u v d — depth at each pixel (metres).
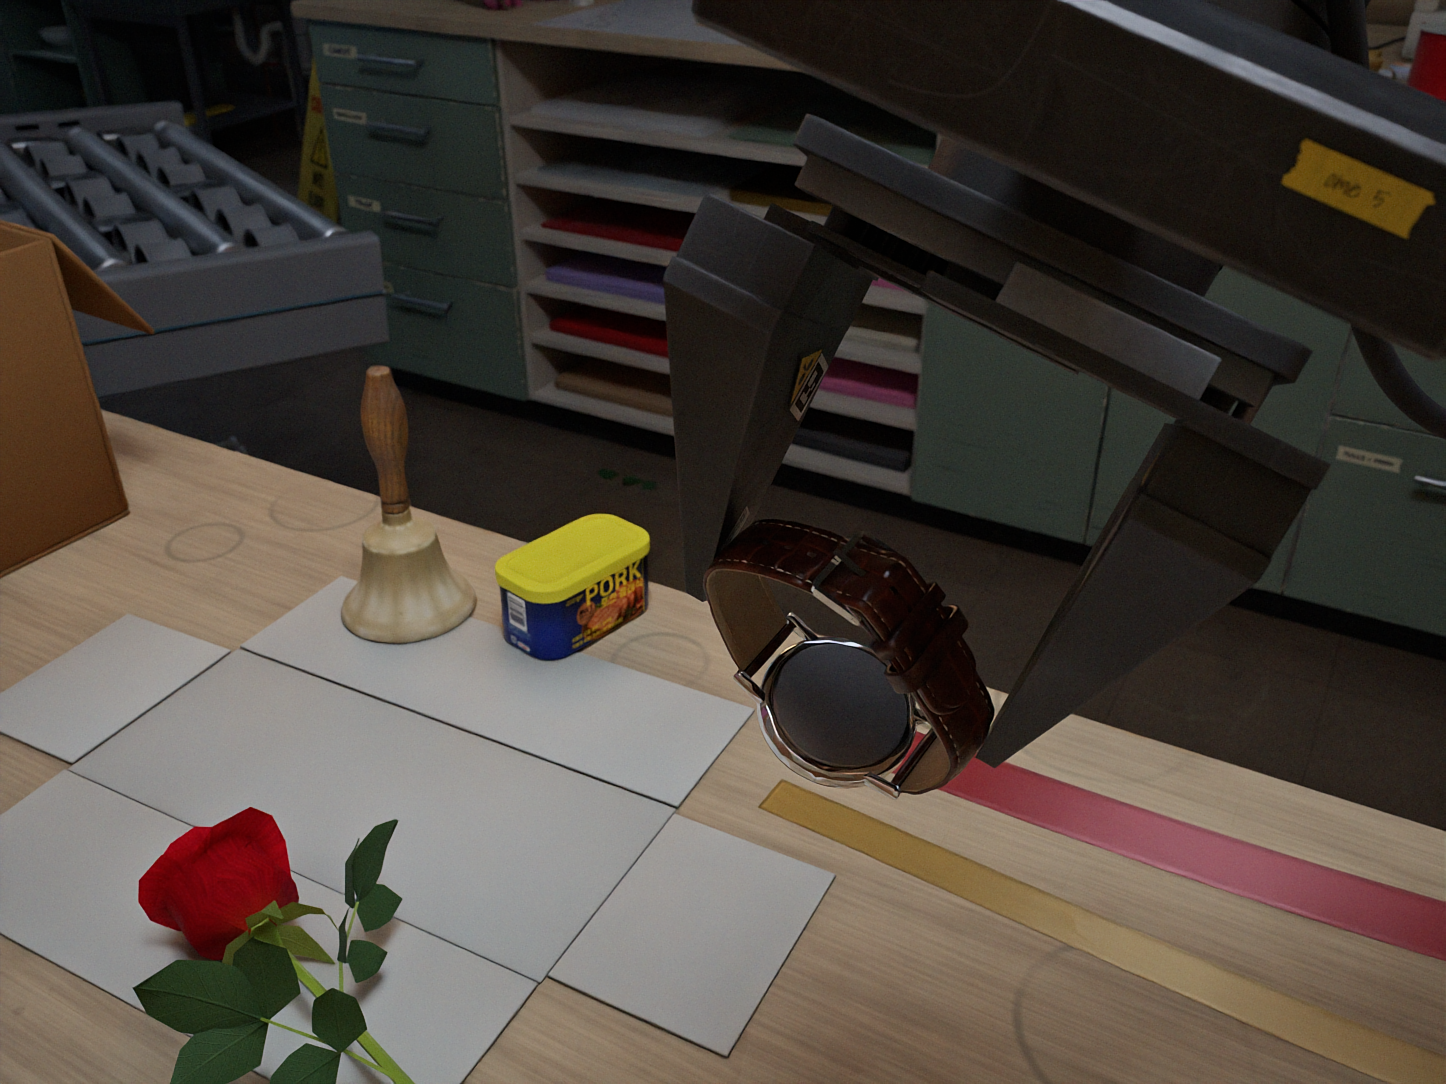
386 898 0.563
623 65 2.930
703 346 0.259
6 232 0.818
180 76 4.989
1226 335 0.223
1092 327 0.229
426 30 2.576
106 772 0.669
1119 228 0.234
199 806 0.646
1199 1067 0.515
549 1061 0.520
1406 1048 0.522
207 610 0.800
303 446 2.963
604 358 2.797
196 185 2.200
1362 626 2.268
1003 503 2.437
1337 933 0.573
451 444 2.965
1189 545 0.229
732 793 0.654
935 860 0.613
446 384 3.150
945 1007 0.541
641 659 0.752
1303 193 0.175
